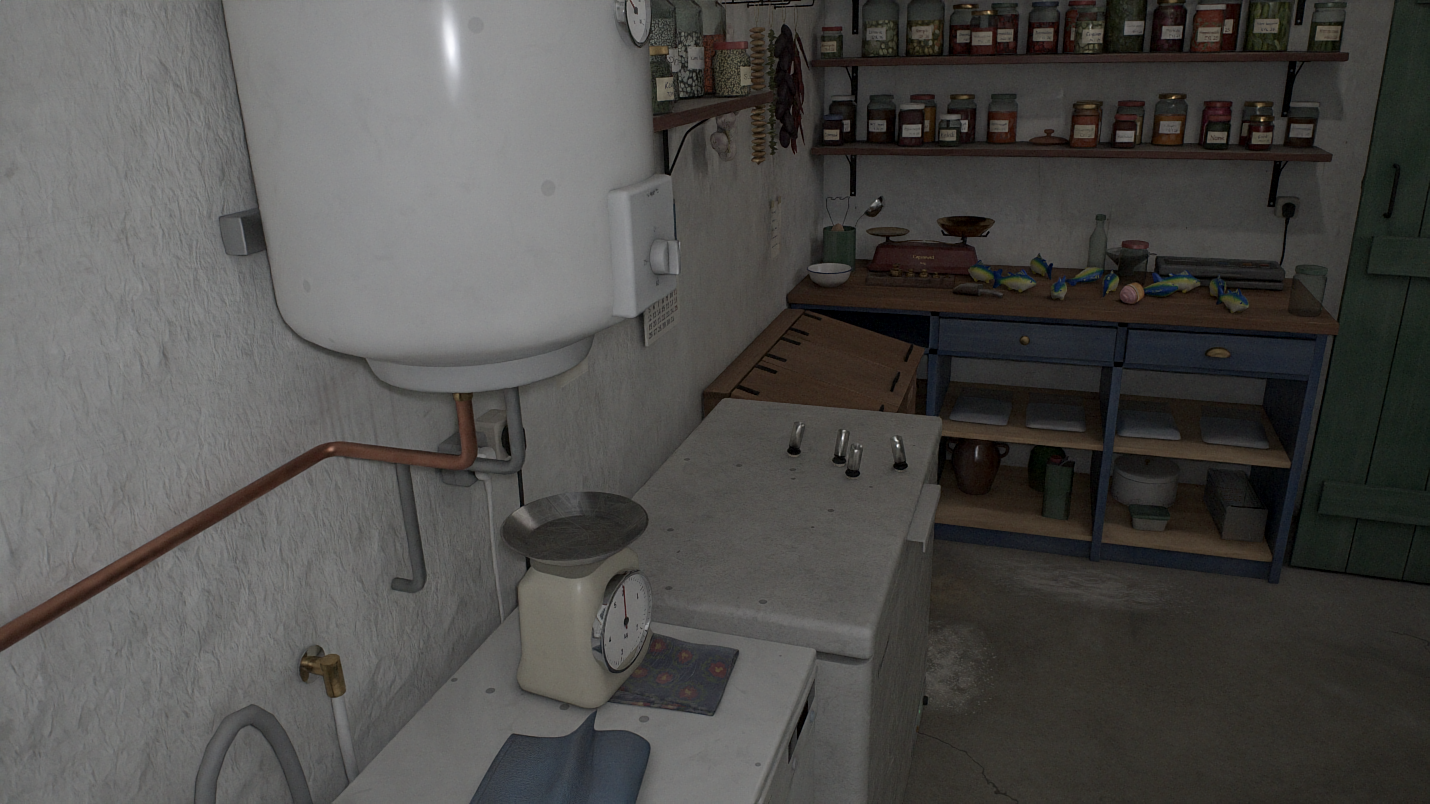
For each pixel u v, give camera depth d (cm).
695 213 236.8
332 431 120.4
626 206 92.2
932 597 310.1
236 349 104.6
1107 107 325.6
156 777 98.8
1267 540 316.1
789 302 326.4
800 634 150.6
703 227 243.1
